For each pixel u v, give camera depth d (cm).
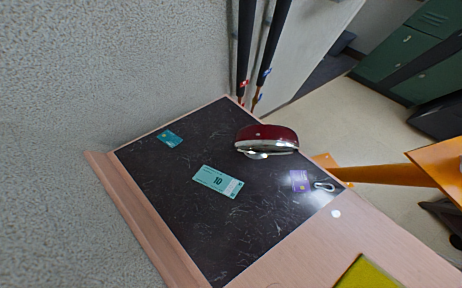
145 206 38.2
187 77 45.3
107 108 39.2
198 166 42.2
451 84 116.4
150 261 29.0
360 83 167.2
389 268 32.2
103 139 48.8
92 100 35.0
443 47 106.0
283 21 39.9
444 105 118.6
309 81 170.0
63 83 28.8
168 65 38.1
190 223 36.3
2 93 25.2
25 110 29.2
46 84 27.4
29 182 23.6
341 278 31.5
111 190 34.4
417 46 114.3
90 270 20.7
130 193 38.2
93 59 28.1
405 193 119.0
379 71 143.2
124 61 31.4
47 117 32.7
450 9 93.4
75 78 29.2
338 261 32.9
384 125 144.8
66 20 22.0
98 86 33.0
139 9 25.5
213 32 36.9
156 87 42.1
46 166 28.0
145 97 43.1
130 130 52.4
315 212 36.9
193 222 36.4
